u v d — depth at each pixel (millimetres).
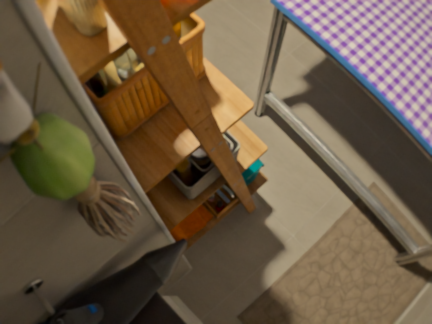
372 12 1052
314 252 1577
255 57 1870
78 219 367
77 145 200
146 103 615
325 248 1581
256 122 1765
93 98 522
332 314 1496
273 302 1517
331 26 1030
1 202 245
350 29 1029
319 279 1542
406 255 1442
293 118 1542
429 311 1310
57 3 341
